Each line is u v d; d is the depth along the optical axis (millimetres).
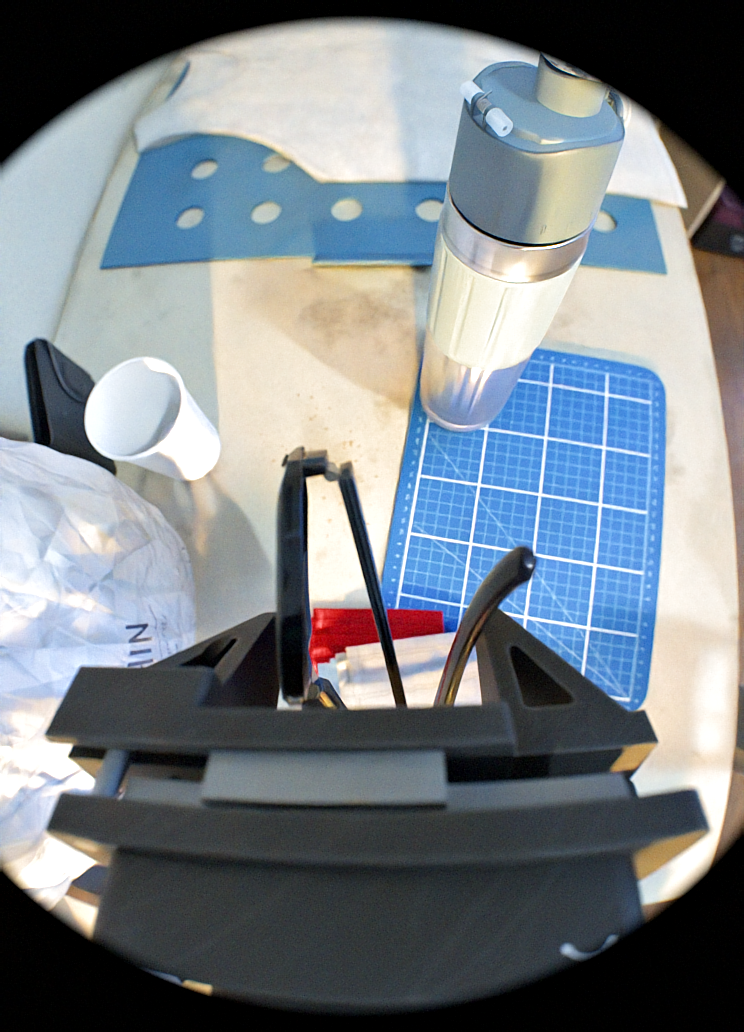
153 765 79
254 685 107
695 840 53
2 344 380
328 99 454
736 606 321
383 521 361
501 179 145
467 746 67
